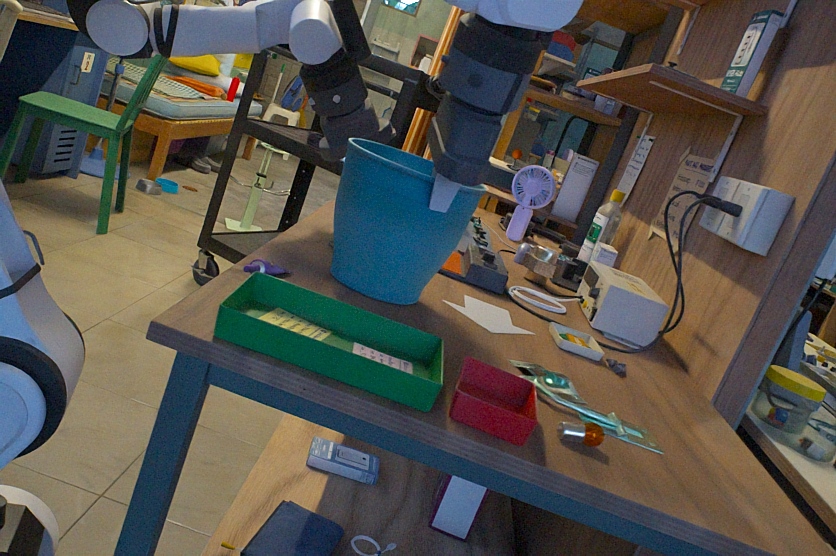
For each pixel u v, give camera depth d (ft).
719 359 3.356
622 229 5.829
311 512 4.596
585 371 3.017
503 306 3.567
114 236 10.038
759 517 2.214
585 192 7.003
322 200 17.791
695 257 4.100
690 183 4.606
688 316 3.890
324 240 3.531
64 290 7.870
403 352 2.428
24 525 3.592
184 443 2.118
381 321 2.416
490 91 2.365
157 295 8.635
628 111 6.683
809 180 3.149
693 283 3.990
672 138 5.401
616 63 8.314
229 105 16.373
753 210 3.242
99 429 5.726
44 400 2.513
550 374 2.724
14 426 2.460
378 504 5.087
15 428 2.463
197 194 13.918
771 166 3.571
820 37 3.565
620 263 5.527
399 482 5.466
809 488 2.680
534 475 2.006
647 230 5.167
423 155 12.389
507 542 5.218
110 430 5.765
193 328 2.038
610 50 23.381
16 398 2.441
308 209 16.226
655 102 5.293
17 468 4.973
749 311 3.244
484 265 3.751
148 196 12.561
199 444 6.019
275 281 2.400
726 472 2.482
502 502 5.738
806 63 3.612
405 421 2.000
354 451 5.464
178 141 16.545
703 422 2.935
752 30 4.034
